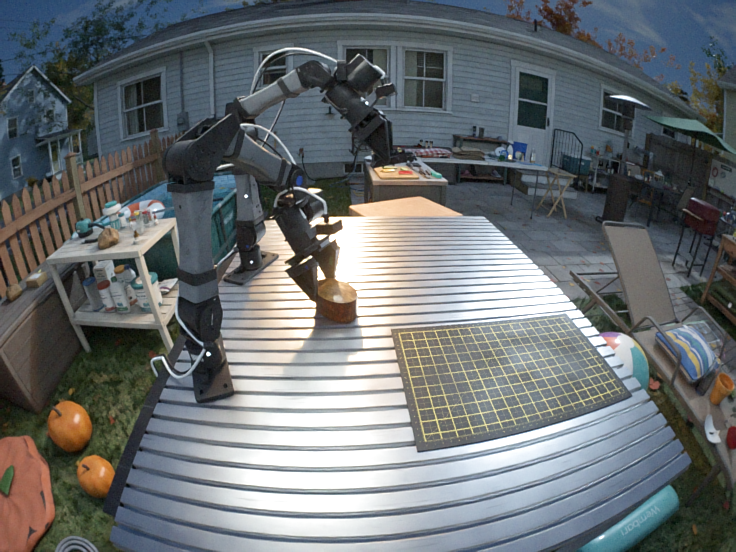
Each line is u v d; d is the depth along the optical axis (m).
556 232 3.706
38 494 0.648
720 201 3.728
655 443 0.356
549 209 4.604
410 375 0.574
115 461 1.057
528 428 0.448
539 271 0.925
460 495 0.361
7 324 1.003
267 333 0.678
